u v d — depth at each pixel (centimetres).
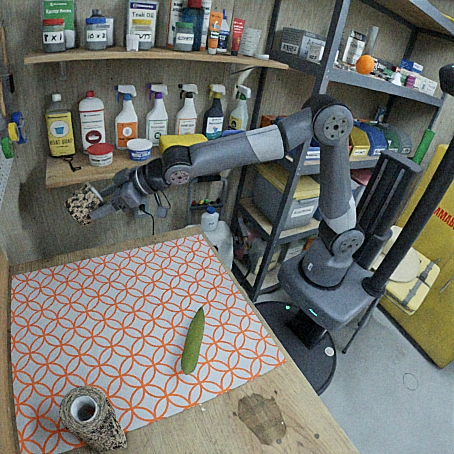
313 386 114.5
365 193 88.4
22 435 36.5
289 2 107.5
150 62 100.5
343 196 65.9
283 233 151.6
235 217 176.4
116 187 61.0
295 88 140.6
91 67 91.0
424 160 175.0
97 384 47.5
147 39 78.1
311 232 160.4
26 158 98.6
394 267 78.2
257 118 141.7
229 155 56.5
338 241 74.6
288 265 91.1
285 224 149.2
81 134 99.3
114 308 61.9
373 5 124.7
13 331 51.5
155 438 42.1
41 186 109.0
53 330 54.2
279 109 144.9
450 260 134.5
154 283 69.7
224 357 56.9
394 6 118.5
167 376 51.6
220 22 85.5
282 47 115.0
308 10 113.7
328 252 81.1
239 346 59.5
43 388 44.2
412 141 179.9
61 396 43.9
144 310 63.0
